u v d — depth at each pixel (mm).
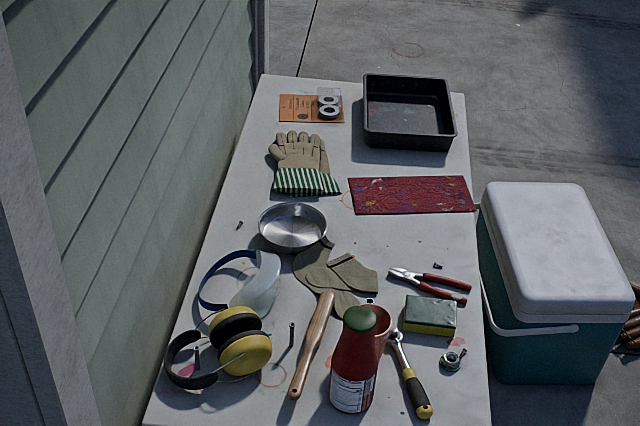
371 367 1221
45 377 960
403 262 1588
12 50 793
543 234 2239
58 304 956
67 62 949
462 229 1681
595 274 2114
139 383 1437
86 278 1076
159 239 1462
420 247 1627
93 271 1099
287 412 1282
